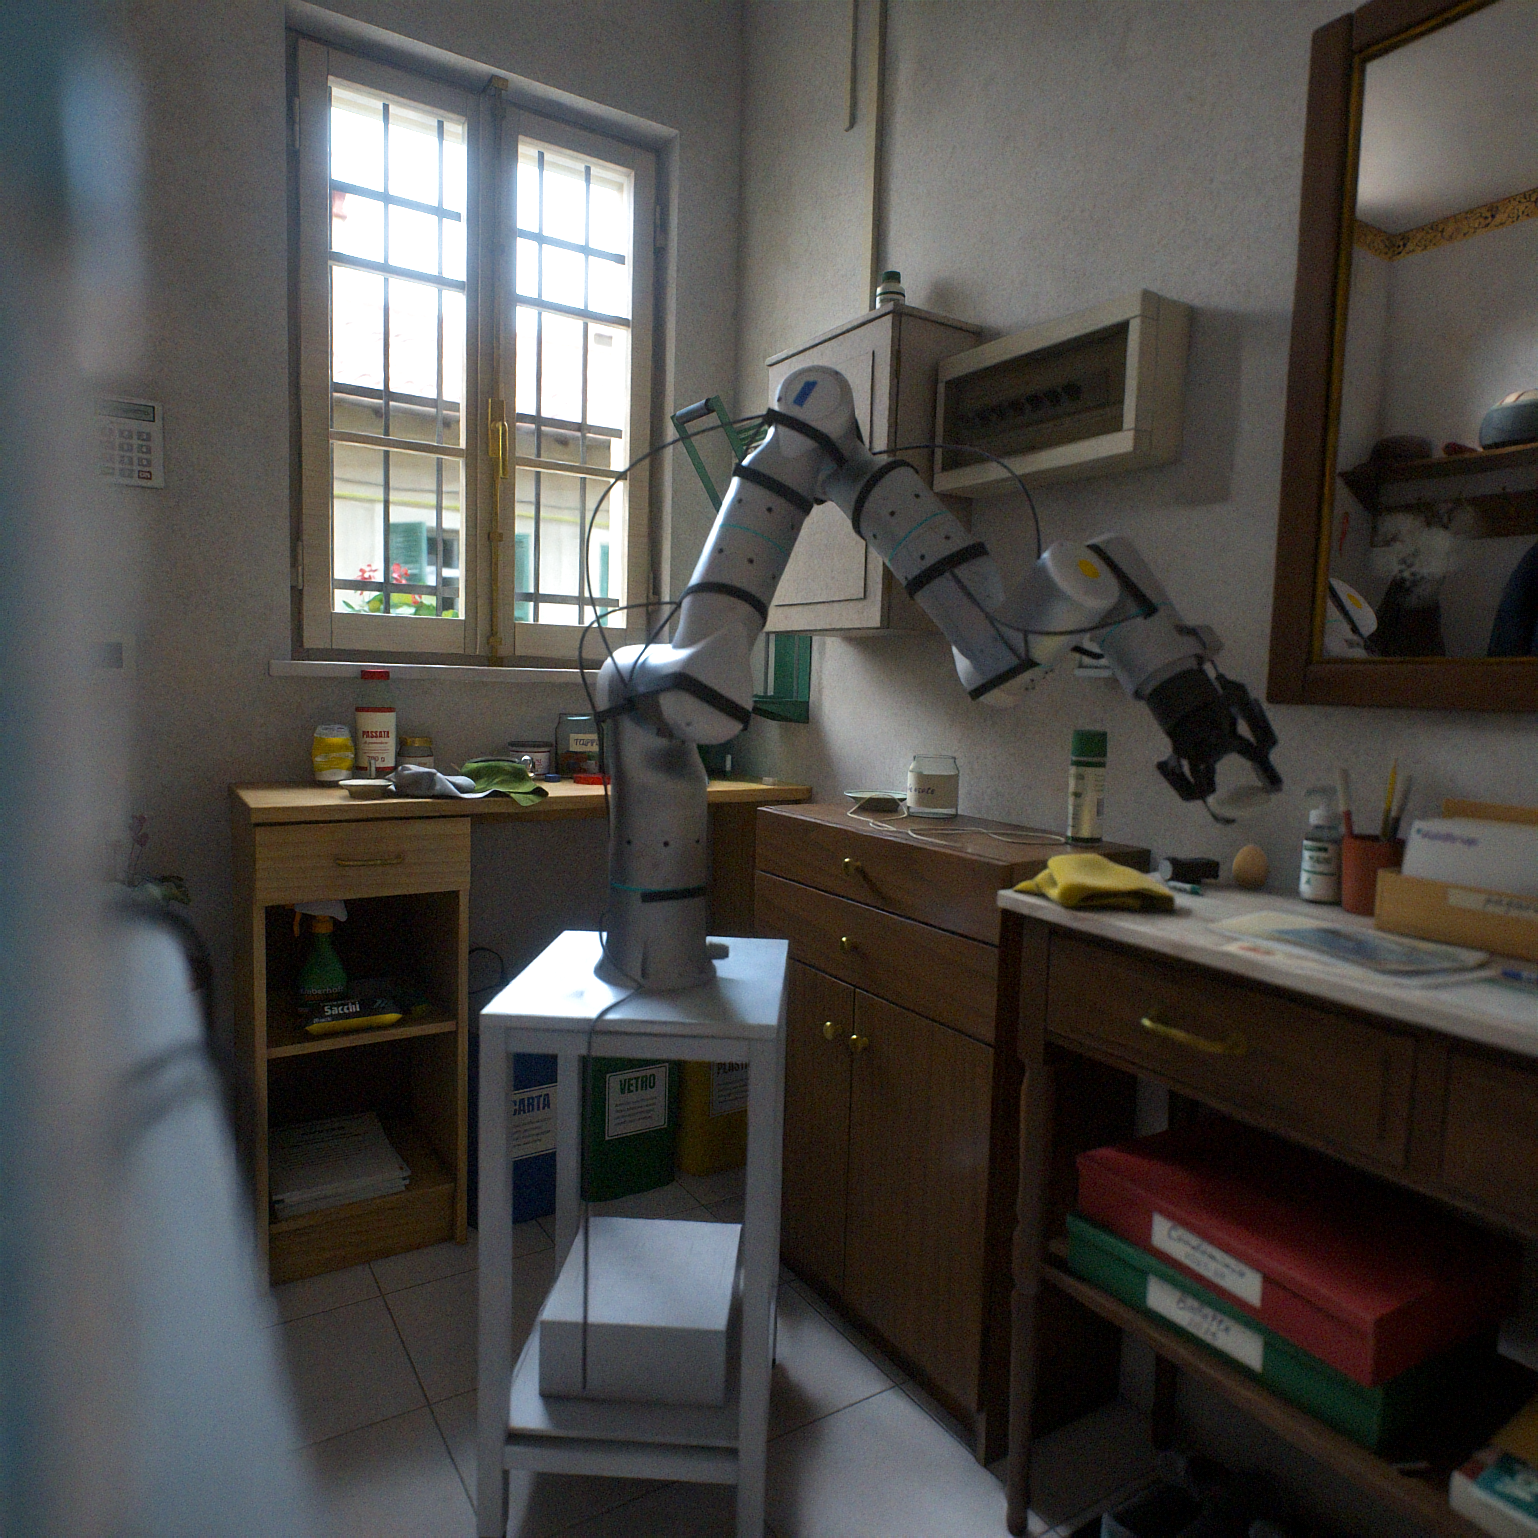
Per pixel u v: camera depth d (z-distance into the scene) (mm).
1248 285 1338
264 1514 179
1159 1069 1075
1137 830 1500
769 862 1783
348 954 2070
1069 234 1584
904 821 1679
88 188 127
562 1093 1550
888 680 1975
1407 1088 869
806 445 1284
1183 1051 1047
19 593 119
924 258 1865
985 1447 1388
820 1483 1356
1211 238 1382
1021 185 1665
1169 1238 1108
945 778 1718
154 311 1818
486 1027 1178
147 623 1853
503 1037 1177
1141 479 1483
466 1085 1868
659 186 2399
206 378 1869
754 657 2384
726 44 2355
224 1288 243
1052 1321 1439
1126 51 1490
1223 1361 1057
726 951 1346
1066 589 1170
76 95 125
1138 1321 1124
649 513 2461
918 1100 1462
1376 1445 935
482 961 2234
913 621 1726
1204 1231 1065
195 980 1717
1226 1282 1047
